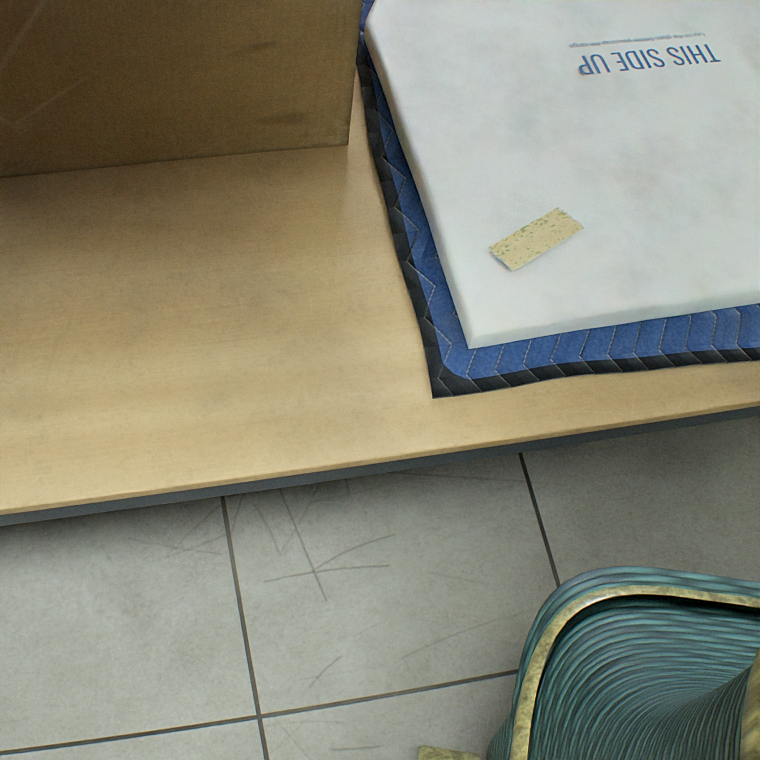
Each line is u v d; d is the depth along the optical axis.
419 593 1.233
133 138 1.208
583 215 1.217
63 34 1.070
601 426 1.126
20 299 1.142
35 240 1.181
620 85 1.329
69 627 1.179
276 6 1.094
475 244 1.186
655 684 0.794
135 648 1.174
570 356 1.155
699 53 1.370
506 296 1.157
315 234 1.214
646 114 1.309
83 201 1.212
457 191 1.220
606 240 1.202
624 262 1.190
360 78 1.330
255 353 1.133
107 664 1.162
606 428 1.132
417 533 1.268
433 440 1.100
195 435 1.081
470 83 1.305
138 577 1.214
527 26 1.365
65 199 1.212
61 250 1.177
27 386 1.092
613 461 1.335
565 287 1.169
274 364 1.128
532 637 0.949
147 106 1.173
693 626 0.916
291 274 1.185
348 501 1.281
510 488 1.306
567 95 1.310
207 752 1.125
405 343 1.153
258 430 1.089
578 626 0.925
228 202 1.226
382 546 1.257
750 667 0.552
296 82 1.184
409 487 1.296
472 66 1.320
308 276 1.185
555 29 1.371
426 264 1.199
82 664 1.160
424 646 1.202
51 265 1.166
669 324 1.186
